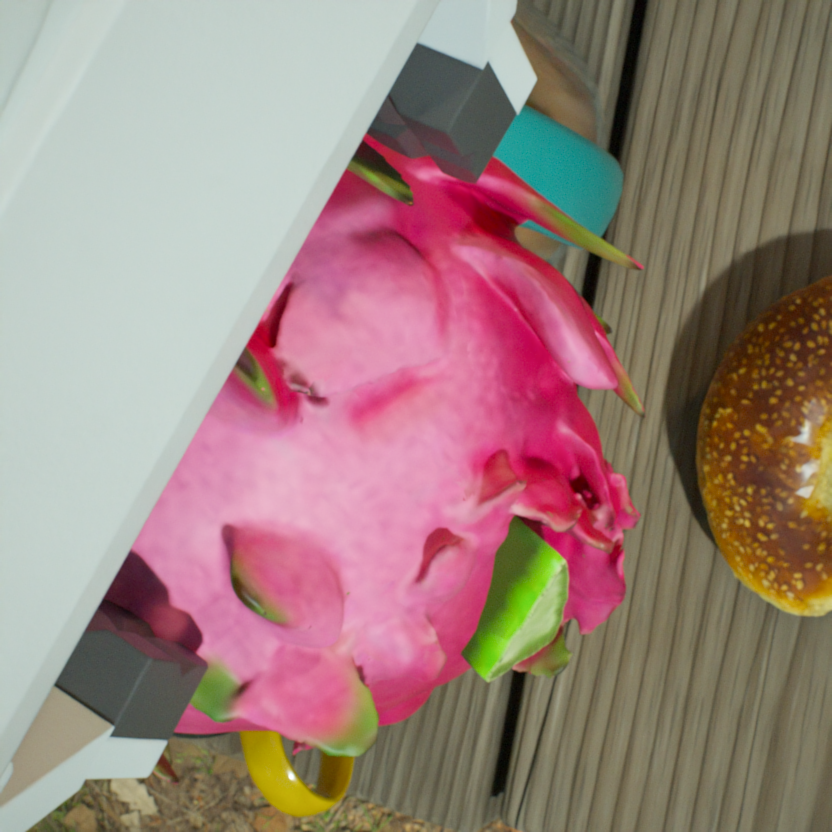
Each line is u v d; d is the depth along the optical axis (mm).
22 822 144
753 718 433
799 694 428
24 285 95
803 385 403
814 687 426
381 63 121
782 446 407
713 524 423
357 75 119
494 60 161
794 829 427
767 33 439
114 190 99
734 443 413
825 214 430
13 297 95
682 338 446
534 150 289
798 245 433
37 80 92
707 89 446
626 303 454
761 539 411
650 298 451
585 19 463
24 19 66
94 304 103
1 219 91
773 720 431
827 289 404
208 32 100
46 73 92
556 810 458
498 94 166
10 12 65
